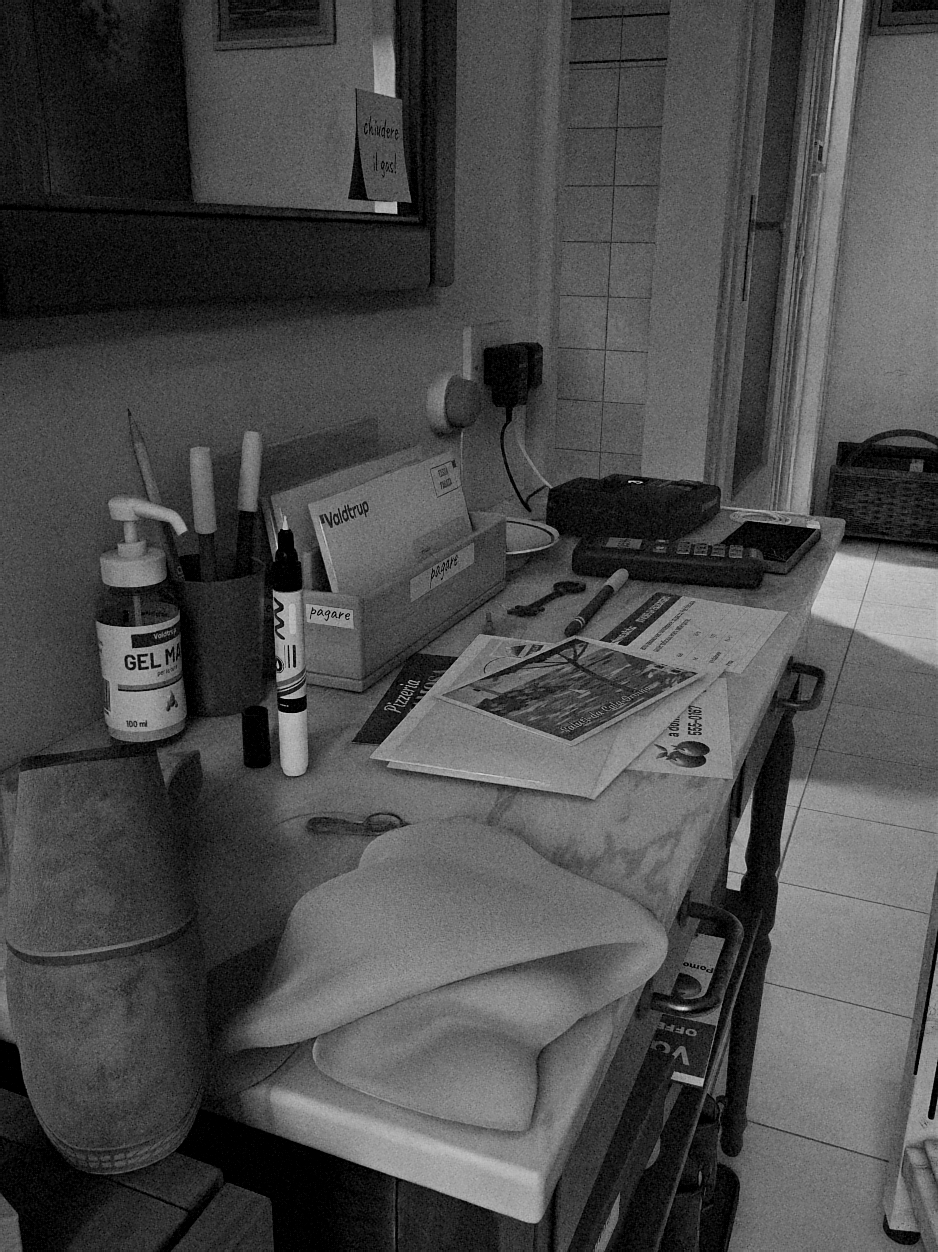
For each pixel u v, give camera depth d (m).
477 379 1.125
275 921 0.473
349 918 0.401
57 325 0.603
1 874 0.504
